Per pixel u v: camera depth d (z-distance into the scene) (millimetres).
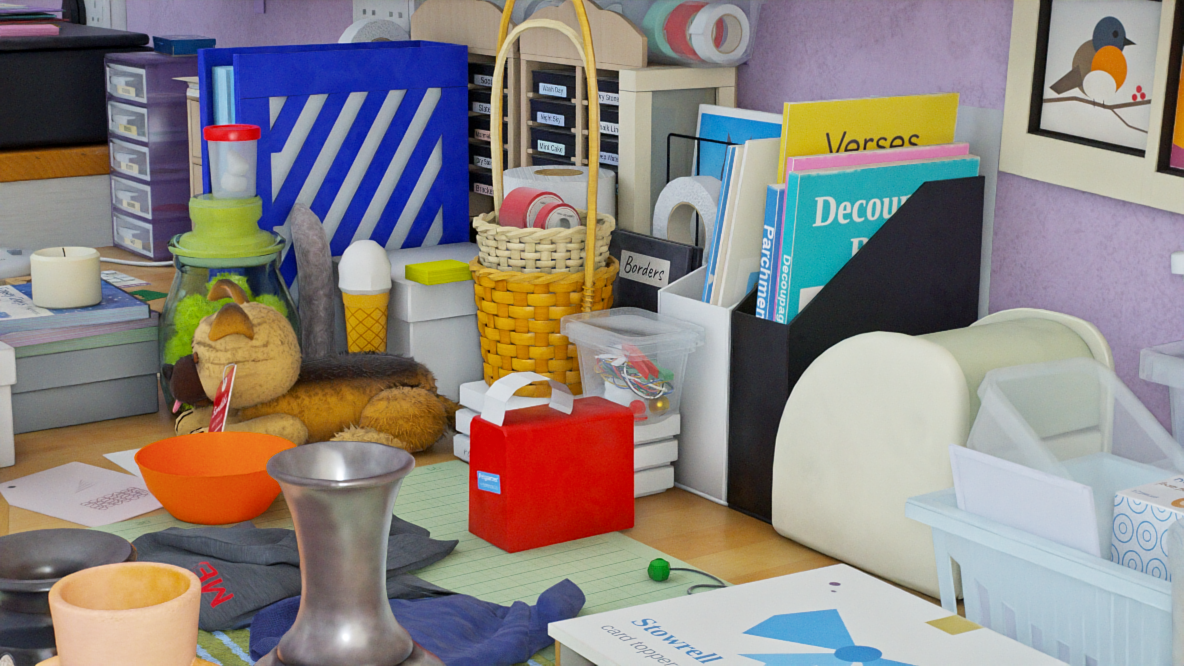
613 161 1698
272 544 1243
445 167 1865
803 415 1336
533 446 1333
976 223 1461
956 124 1492
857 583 1150
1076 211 1426
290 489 705
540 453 1338
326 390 1570
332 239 1808
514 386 1336
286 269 1785
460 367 1719
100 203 2587
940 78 1524
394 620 736
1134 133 1356
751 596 1123
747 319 1405
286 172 1774
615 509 1384
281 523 1399
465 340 1717
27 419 1644
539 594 1257
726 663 1019
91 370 1667
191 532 1269
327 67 1771
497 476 1335
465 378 1725
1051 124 1418
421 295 1677
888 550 1281
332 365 1586
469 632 1150
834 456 1314
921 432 1241
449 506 1442
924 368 1231
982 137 1470
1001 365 1256
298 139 1775
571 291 1497
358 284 1659
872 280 1407
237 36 2593
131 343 1685
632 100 1617
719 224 1426
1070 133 1404
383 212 1834
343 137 1802
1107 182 1368
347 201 1817
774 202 1368
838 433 1308
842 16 1609
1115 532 1075
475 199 1927
